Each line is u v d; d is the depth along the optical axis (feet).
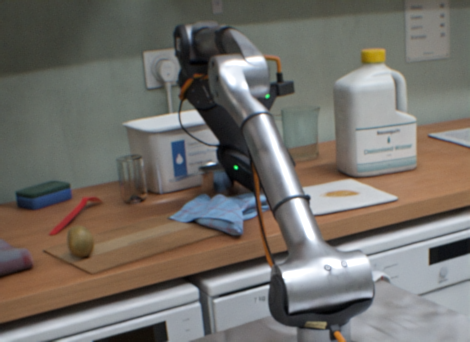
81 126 5.259
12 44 4.848
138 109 5.430
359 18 6.113
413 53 6.472
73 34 5.030
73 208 4.782
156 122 5.213
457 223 4.599
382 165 5.002
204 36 3.718
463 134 6.105
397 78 4.981
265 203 4.402
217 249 3.862
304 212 3.076
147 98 5.438
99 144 5.365
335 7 5.972
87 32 5.073
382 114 4.878
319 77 6.098
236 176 4.665
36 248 4.068
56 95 5.103
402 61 6.455
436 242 4.548
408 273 4.509
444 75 6.728
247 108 3.331
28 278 3.638
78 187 5.384
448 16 6.539
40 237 4.252
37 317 3.612
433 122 6.826
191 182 5.008
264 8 5.673
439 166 5.191
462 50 6.745
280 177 3.151
